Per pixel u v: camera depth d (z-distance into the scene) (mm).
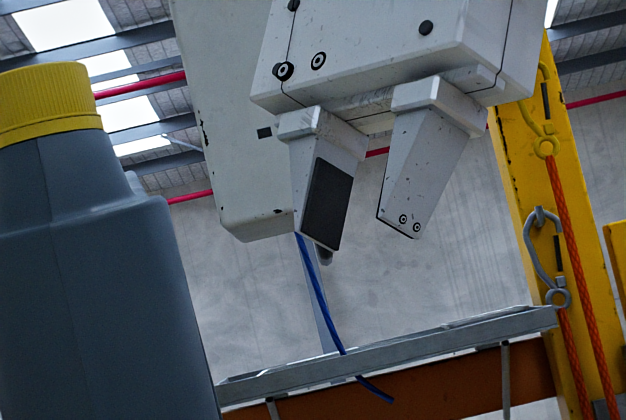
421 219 580
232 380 2034
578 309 1934
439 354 1768
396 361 1768
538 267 1914
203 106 1463
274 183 1457
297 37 631
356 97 612
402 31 584
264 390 1767
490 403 1997
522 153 1948
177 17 1470
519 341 2006
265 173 1458
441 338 1769
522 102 1894
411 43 577
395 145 578
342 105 617
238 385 1768
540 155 1890
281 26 643
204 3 1470
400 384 2000
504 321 1769
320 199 607
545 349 2001
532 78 587
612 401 1866
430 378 2000
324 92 617
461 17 563
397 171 571
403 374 2001
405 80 594
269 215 1456
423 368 2001
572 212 1942
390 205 570
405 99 578
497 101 594
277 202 1456
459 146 585
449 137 581
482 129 585
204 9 1469
